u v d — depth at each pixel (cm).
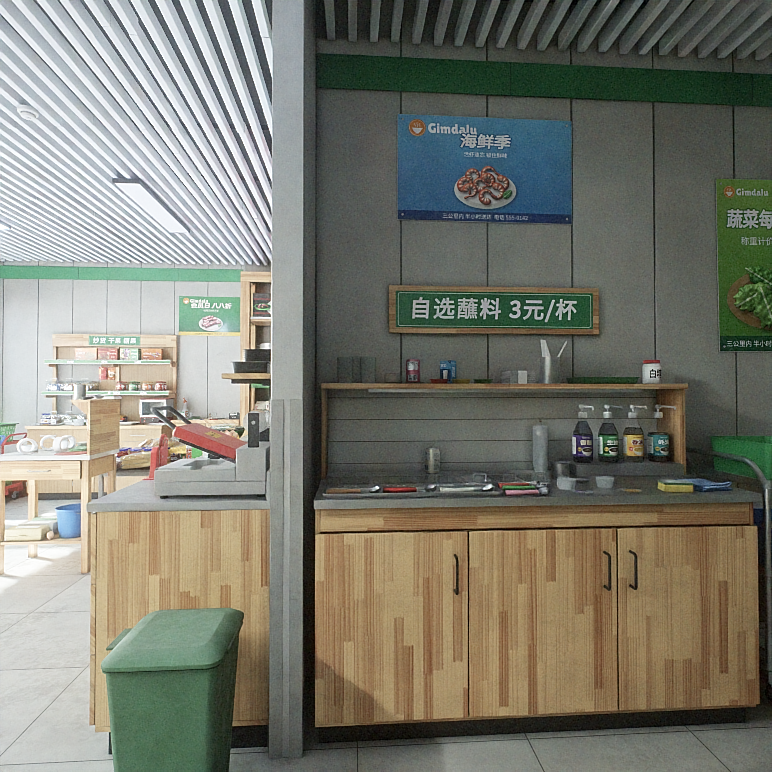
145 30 290.2
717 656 181.1
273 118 173.1
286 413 171.8
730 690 181.2
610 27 232.4
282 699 169.6
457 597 174.9
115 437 380.6
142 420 603.1
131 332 635.9
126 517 171.9
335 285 234.6
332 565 172.0
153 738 133.0
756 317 248.2
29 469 340.4
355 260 235.4
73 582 326.9
